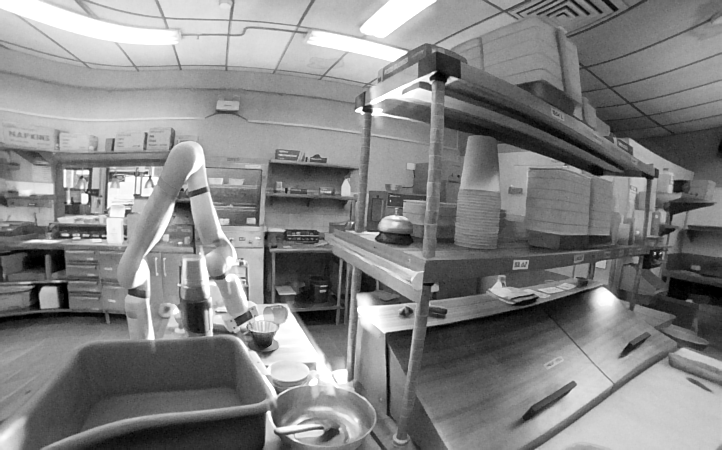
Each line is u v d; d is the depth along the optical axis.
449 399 0.675
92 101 2.781
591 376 0.772
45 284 2.577
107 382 0.615
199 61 3.029
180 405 0.677
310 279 3.689
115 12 1.819
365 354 0.923
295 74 3.718
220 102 3.408
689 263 3.328
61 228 2.793
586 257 0.835
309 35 2.480
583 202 0.835
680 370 0.870
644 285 2.198
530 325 0.987
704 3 1.482
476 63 0.845
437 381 0.723
